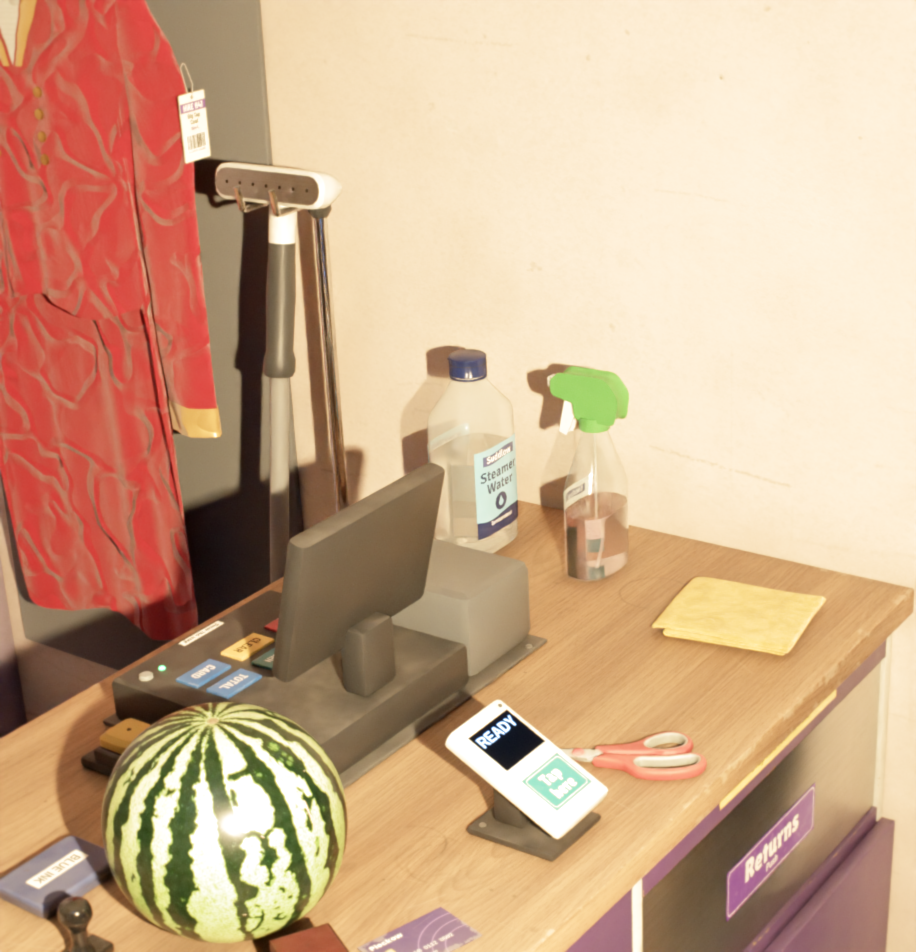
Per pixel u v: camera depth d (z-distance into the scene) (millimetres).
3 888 1550
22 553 2781
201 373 2386
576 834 1613
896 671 2105
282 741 1457
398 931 1502
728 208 2031
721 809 1781
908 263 1930
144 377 2506
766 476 2120
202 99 2271
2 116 2426
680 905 1756
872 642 1968
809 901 2019
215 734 1443
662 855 1635
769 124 1968
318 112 2316
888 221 1927
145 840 1411
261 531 2612
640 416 2192
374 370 2406
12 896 1544
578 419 2065
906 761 2138
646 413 2186
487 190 2209
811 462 2079
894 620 2012
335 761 1712
